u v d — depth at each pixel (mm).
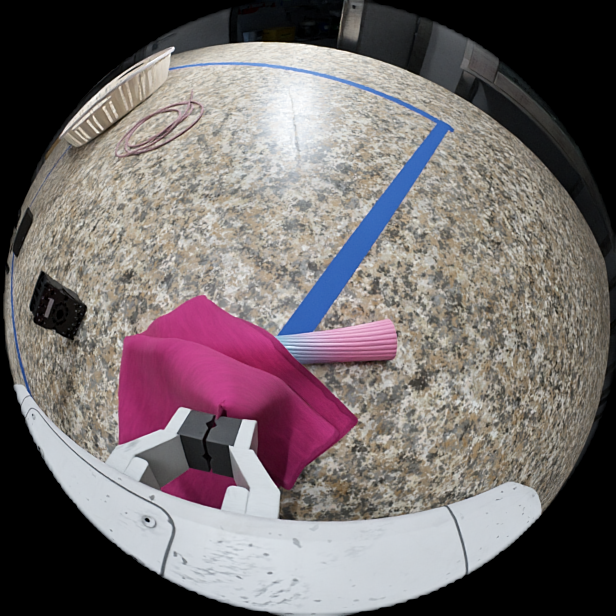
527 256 214
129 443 57
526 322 191
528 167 279
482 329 187
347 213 210
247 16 1260
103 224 200
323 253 198
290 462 145
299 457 150
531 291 202
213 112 255
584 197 554
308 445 153
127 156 232
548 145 578
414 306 189
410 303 190
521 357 181
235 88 279
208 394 96
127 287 182
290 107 259
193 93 280
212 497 139
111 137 253
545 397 169
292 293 187
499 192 240
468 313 190
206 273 189
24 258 184
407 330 184
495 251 211
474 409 167
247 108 257
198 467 75
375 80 306
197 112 257
